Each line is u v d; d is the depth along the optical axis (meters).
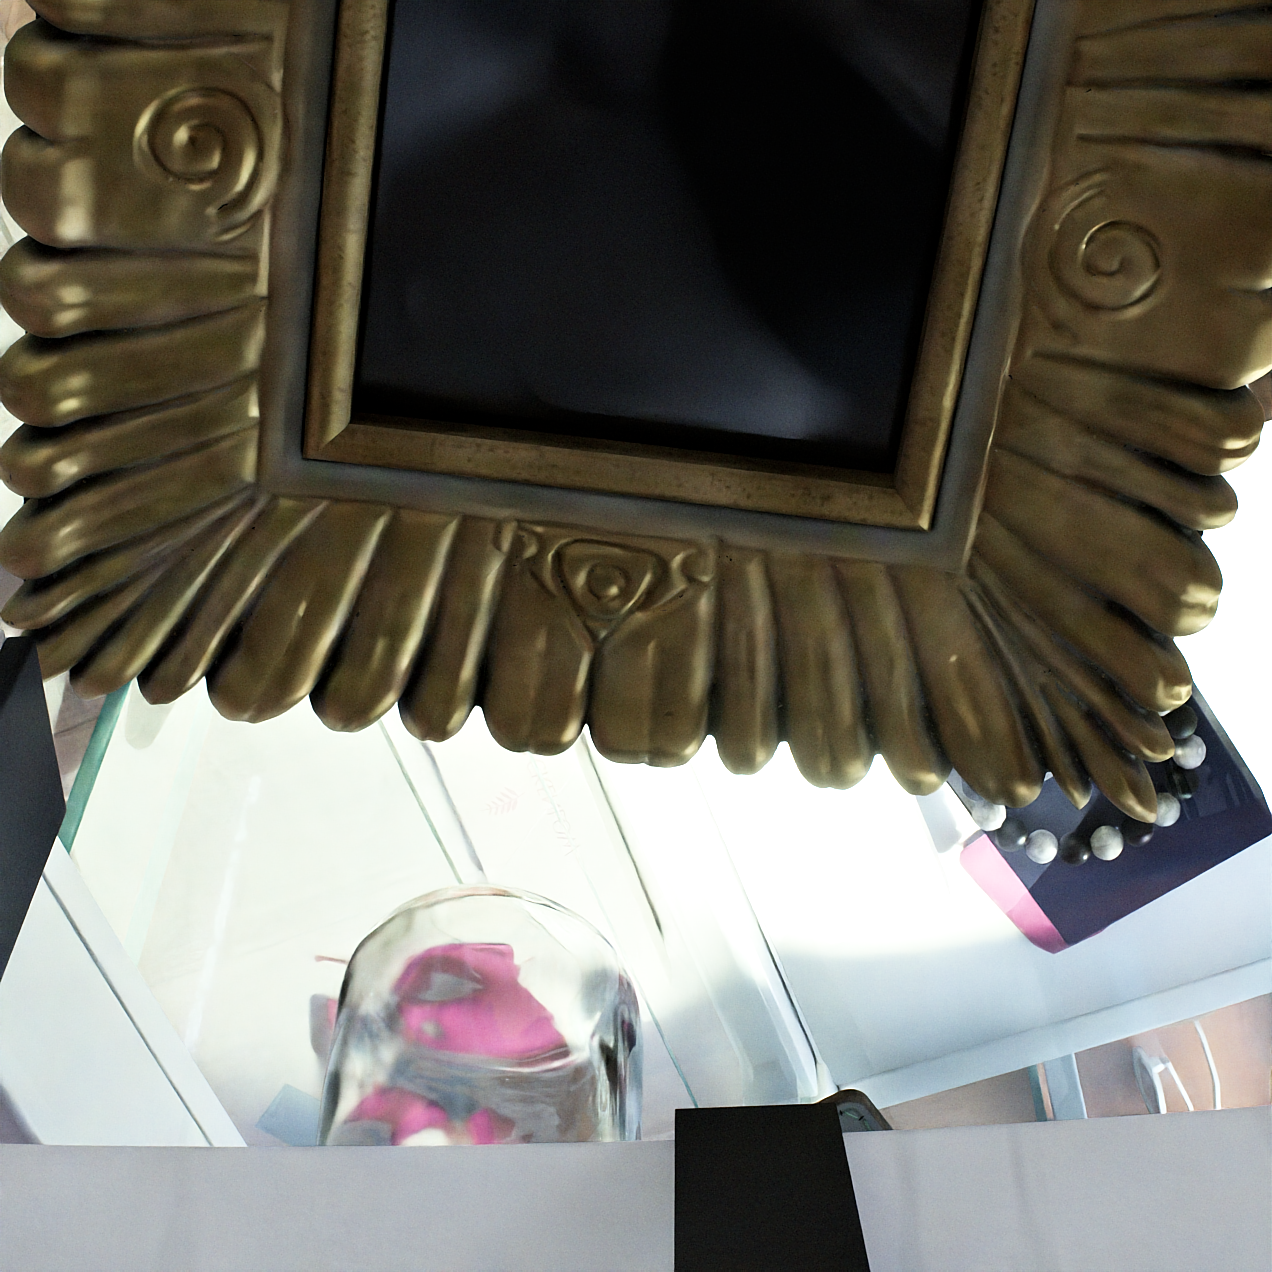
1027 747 0.260
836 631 0.253
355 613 0.252
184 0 0.216
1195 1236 0.066
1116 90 0.222
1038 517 0.246
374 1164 0.071
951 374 0.237
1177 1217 0.067
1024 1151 0.070
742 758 0.257
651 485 0.243
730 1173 0.066
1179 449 0.239
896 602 0.252
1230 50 0.217
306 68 0.222
